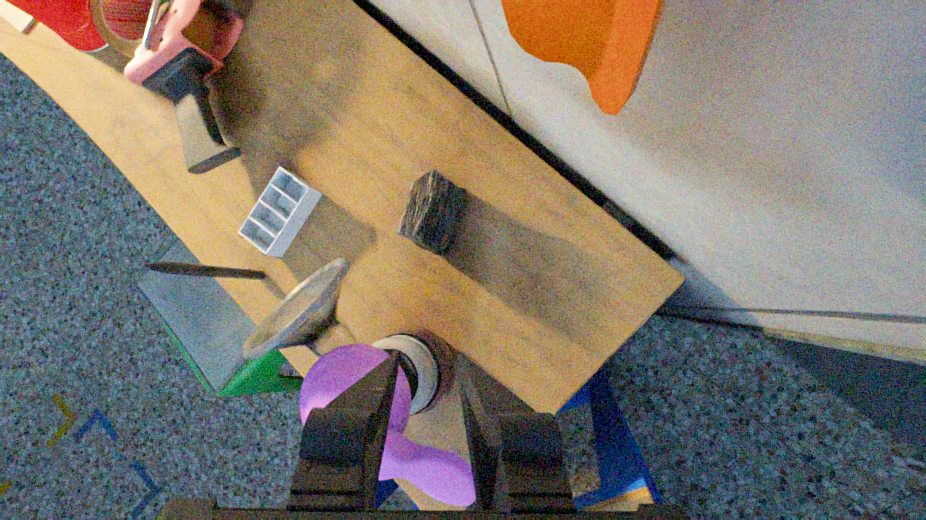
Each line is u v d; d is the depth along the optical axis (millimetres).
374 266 465
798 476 1025
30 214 1571
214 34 516
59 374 1500
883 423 1001
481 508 184
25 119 1599
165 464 1389
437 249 425
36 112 1592
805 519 1018
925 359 227
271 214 494
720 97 171
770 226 229
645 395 1105
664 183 291
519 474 153
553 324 422
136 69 471
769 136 168
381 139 473
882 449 1000
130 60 553
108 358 1463
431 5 346
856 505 1003
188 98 477
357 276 469
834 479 1012
